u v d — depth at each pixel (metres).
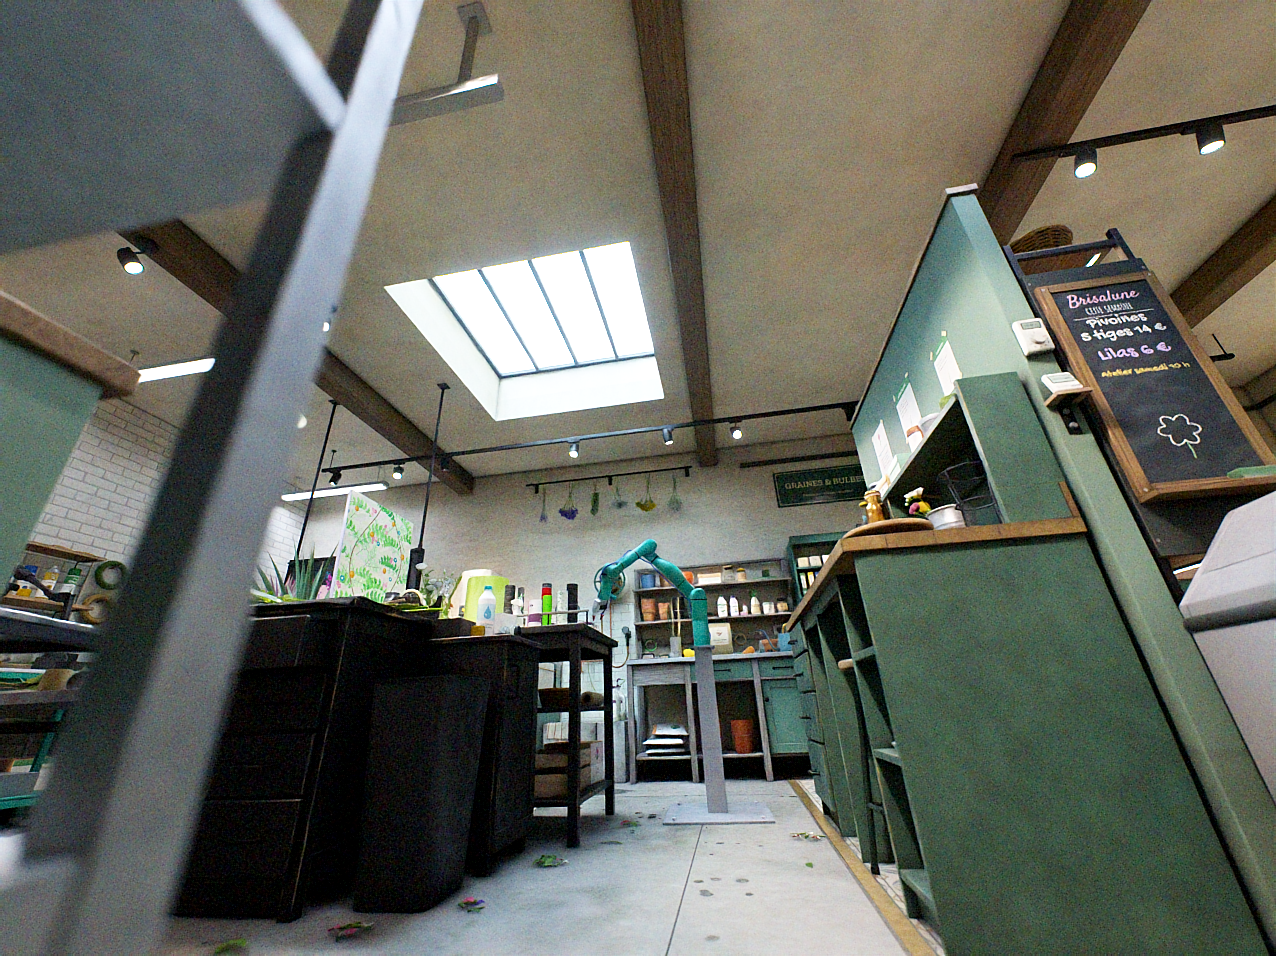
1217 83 2.333
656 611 4.839
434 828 1.505
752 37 2.104
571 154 2.515
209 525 0.188
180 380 4.024
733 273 3.246
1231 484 1.199
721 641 4.127
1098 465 1.331
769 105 2.345
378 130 0.326
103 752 0.156
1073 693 1.163
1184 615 1.093
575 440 4.659
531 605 2.523
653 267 3.177
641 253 3.077
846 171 2.651
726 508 5.139
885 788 1.371
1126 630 1.195
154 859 0.159
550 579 5.168
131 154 0.294
